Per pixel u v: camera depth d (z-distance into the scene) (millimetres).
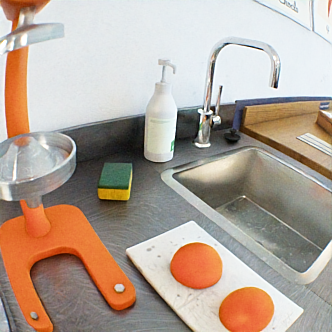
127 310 295
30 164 223
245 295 275
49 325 230
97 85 561
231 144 769
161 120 582
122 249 388
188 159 663
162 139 605
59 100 521
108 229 424
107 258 347
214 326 269
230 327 259
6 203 442
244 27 739
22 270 296
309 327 254
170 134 608
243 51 787
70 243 361
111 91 590
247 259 386
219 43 576
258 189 784
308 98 1211
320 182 612
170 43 620
